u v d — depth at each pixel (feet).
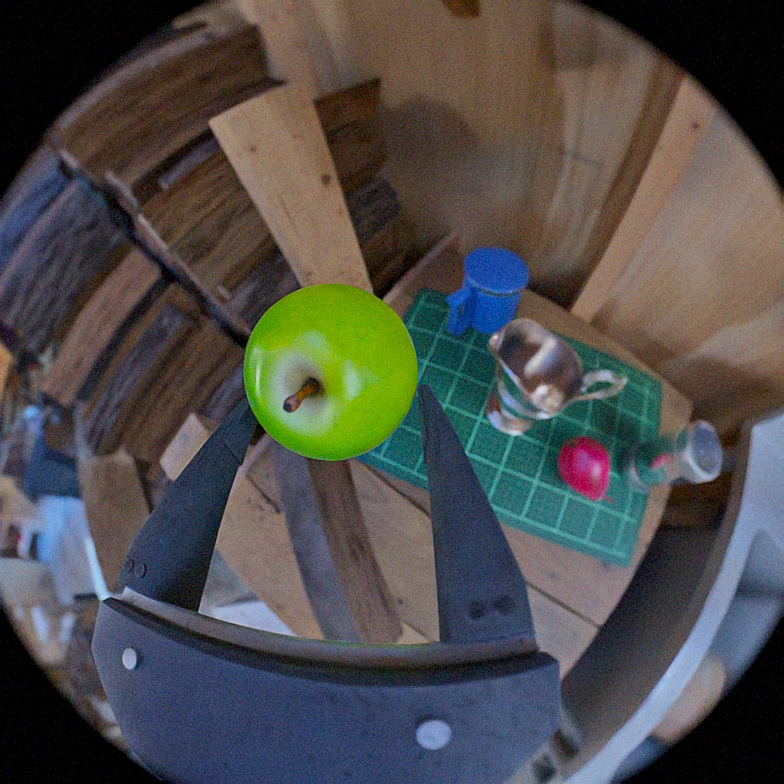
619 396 1.091
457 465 0.257
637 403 1.063
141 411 1.296
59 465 3.330
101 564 2.341
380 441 0.348
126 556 0.172
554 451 1.065
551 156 0.864
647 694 0.426
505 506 1.024
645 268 0.972
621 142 0.591
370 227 1.315
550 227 1.211
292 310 0.284
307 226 0.858
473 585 0.165
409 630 0.904
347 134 0.815
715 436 0.544
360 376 0.280
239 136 0.464
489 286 0.998
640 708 0.398
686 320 0.964
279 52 0.707
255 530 1.131
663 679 0.422
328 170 0.755
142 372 1.142
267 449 1.262
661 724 0.476
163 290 1.392
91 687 1.193
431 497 0.261
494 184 1.202
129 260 1.124
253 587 1.034
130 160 0.640
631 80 0.345
